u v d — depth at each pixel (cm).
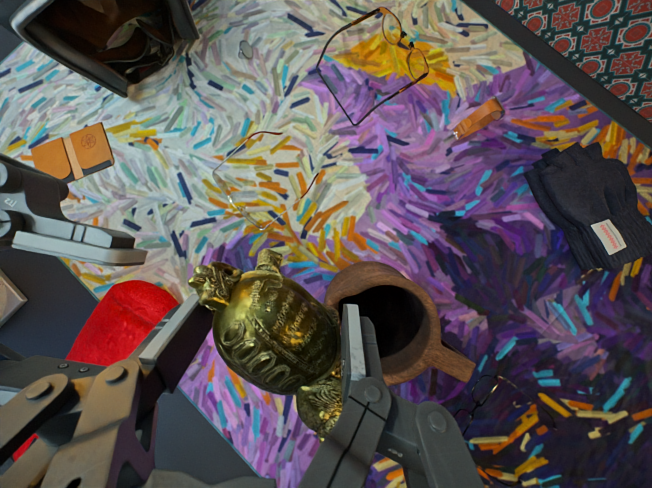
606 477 36.6
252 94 43.5
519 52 42.4
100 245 9.8
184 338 9.9
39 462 7.2
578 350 38.1
